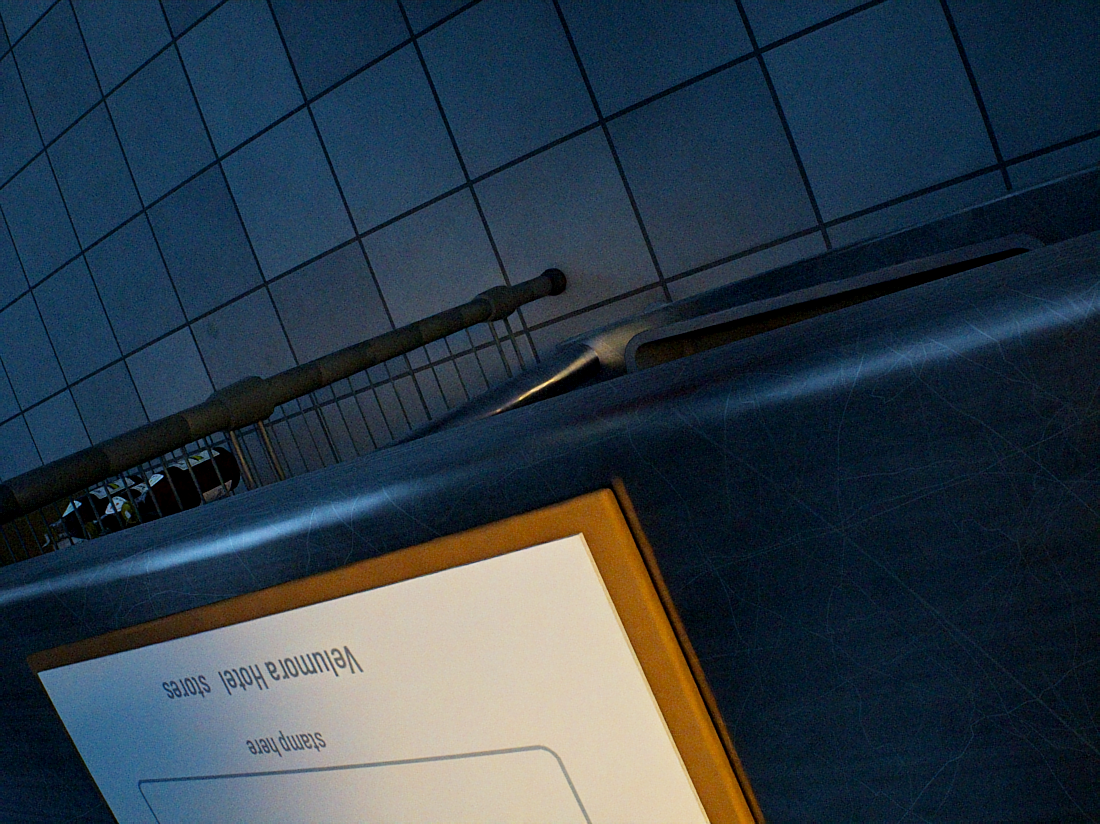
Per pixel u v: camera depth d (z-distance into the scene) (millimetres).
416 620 194
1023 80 883
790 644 162
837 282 720
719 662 170
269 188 1373
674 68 1049
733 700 171
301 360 1438
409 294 1309
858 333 150
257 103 1339
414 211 1266
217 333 1509
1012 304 133
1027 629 141
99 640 260
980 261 751
